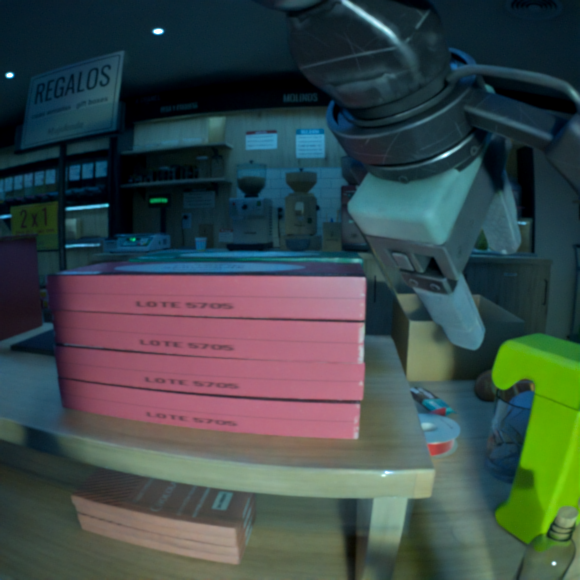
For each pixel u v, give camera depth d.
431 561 0.292
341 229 2.676
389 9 0.098
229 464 0.196
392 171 0.135
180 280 0.218
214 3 1.762
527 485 0.294
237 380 0.225
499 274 2.520
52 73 0.348
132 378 0.232
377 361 0.353
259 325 0.216
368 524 0.214
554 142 0.093
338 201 3.149
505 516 0.313
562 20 1.514
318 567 0.297
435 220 0.127
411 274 0.163
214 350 0.222
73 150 3.367
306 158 3.132
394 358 0.359
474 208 0.146
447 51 0.110
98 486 0.333
